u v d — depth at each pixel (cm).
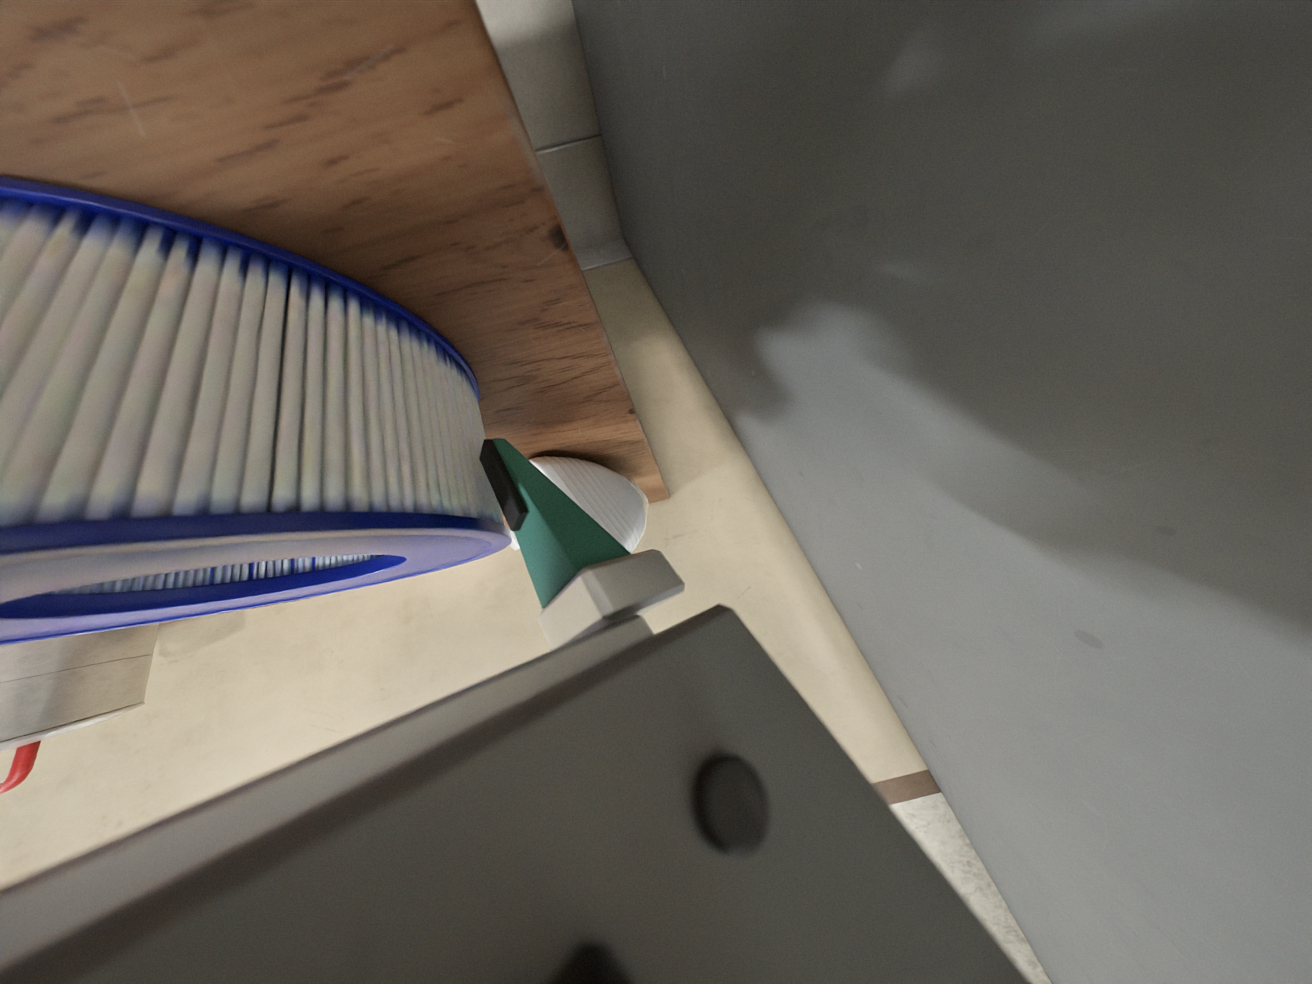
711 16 18.1
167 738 40.4
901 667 29.0
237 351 5.1
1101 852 16.6
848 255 16.1
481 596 43.3
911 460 17.7
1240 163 6.4
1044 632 14.5
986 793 24.4
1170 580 9.9
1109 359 9.2
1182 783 11.8
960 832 31.0
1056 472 11.5
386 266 7.2
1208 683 10.0
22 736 24.4
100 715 27.5
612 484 20.6
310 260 6.7
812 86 14.2
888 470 19.8
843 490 25.8
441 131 5.4
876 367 17.3
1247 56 6.0
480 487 8.3
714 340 39.8
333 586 10.1
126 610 6.9
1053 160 8.6
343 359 6.3
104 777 39.4
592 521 6.7
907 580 22.7
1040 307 10.1
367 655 41.9
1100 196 8.2
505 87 5.2
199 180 5.3
